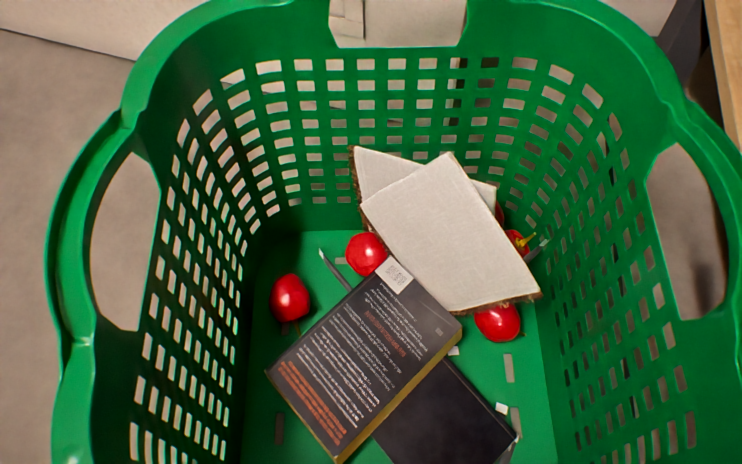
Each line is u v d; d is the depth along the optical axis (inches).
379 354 25.48
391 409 25.11
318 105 23.70
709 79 34.66
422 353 25.54
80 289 15.63
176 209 20.00
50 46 35.35
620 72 20.19
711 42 25.07
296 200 31.02
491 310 26.43
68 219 16.52
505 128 24.85
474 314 26.52
